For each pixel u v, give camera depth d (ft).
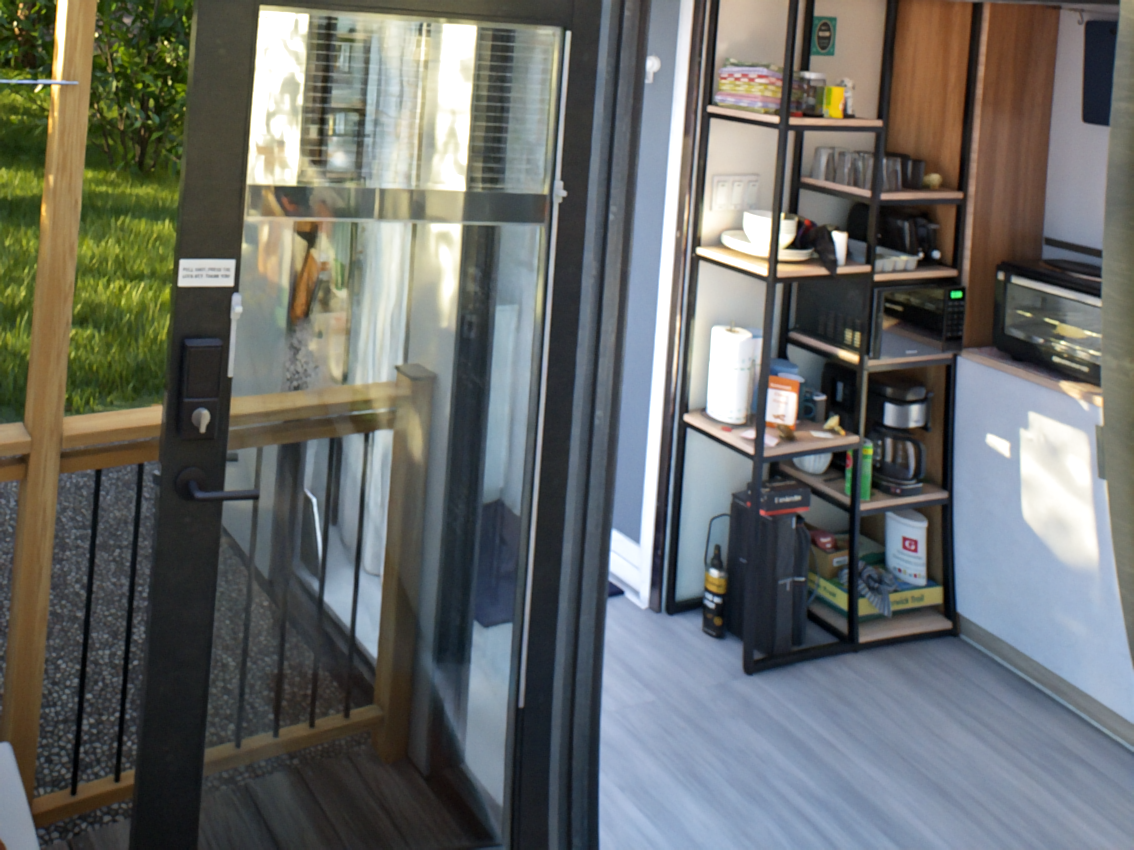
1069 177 11.974
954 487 11.687
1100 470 10.616
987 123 11.665
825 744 9.752
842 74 12.247
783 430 10.748
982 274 11.726
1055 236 12.063
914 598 11.531
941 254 11.885
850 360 11.217
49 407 7.423
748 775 9.222
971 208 11.633
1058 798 9.947
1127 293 4.634
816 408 11.326
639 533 11.660
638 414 11.767
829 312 11.510
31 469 7.387
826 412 11.980
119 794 7.836
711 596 10.980
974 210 11.629
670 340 11.339
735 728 9.725
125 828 7.977
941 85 11.988
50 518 7.462
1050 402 10.961
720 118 11.070
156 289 21.568
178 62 37.372
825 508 12.415
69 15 7.355
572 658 7.527
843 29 12.221
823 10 12.062
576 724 7.500
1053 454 10.953
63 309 7.434
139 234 26.507
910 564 11.630
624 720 9.618
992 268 11.795
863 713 10.242
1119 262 4.655
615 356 7.663
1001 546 11.343
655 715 9.733
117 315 19.535
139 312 20.316
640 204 11.910
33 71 39.461
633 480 11.777
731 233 11.463
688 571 11.502
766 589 10.765
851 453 11.273
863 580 11.421
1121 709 10.772
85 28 7.409
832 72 12.173
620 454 11.967
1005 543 11.313
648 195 11.814
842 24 12.210
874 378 11.560
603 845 8.303
